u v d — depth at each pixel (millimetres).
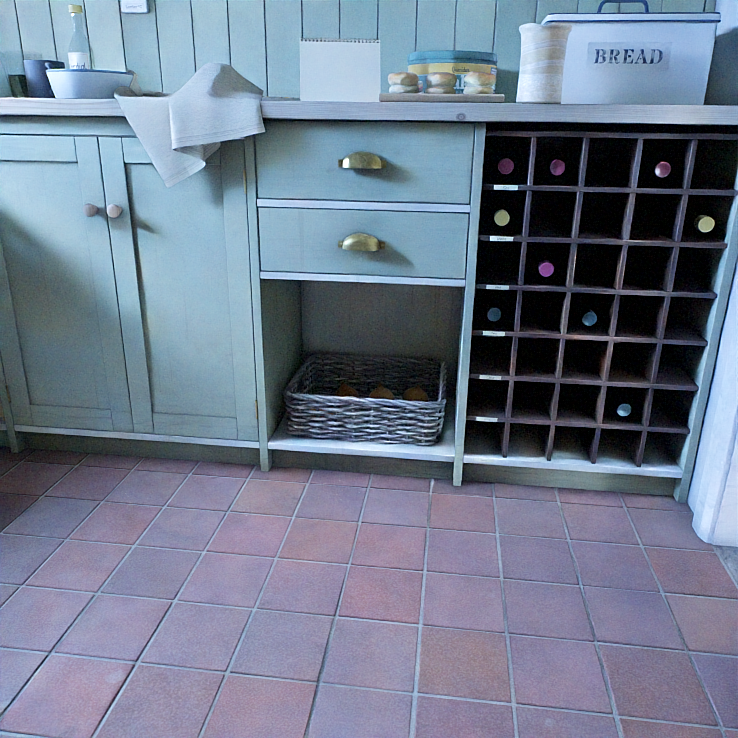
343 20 1714
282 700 1041
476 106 1342
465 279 1494
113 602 1248
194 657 1122
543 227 1583
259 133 1435
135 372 1674
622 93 1450
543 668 1110
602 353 1557
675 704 1044
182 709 1023
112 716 1009
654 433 1778
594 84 1451
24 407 1751
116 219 1542
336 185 1453
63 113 1450
